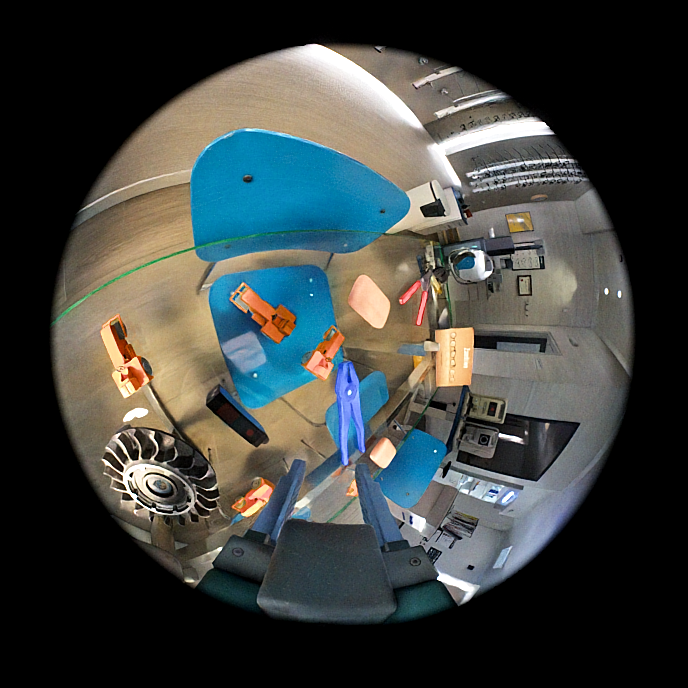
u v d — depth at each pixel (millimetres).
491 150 466
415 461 675
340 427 271
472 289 2486
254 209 191
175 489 86
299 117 374
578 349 982
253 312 173
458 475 2348
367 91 252
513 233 1771
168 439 103
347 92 258
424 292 446
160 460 85
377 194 252
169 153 229
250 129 75
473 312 2971
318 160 152
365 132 548
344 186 217
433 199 996
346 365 265
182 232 530
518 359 1567
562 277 1327
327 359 227
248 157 106
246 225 216
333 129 501
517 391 1343
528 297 1990
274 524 51
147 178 255
